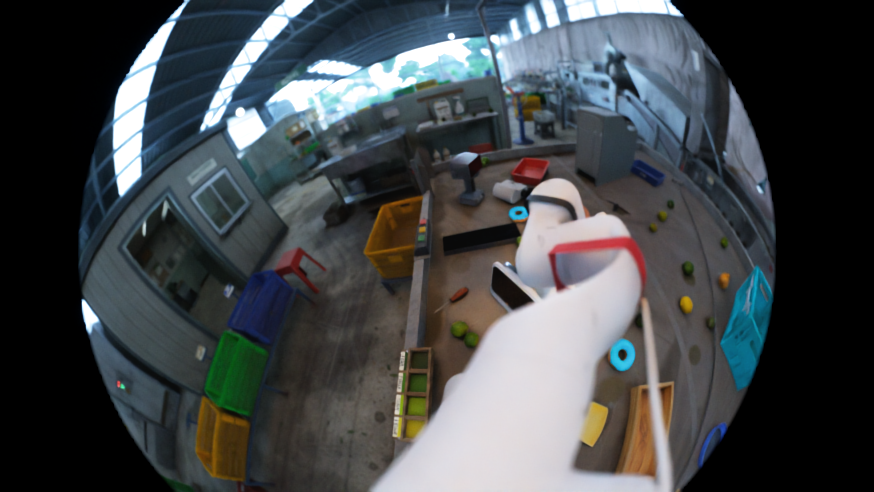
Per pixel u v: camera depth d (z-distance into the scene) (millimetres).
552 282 205
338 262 2277
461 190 1208
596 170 826
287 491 582
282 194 6300
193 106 2244
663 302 399
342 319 1690
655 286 449
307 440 953
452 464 51
